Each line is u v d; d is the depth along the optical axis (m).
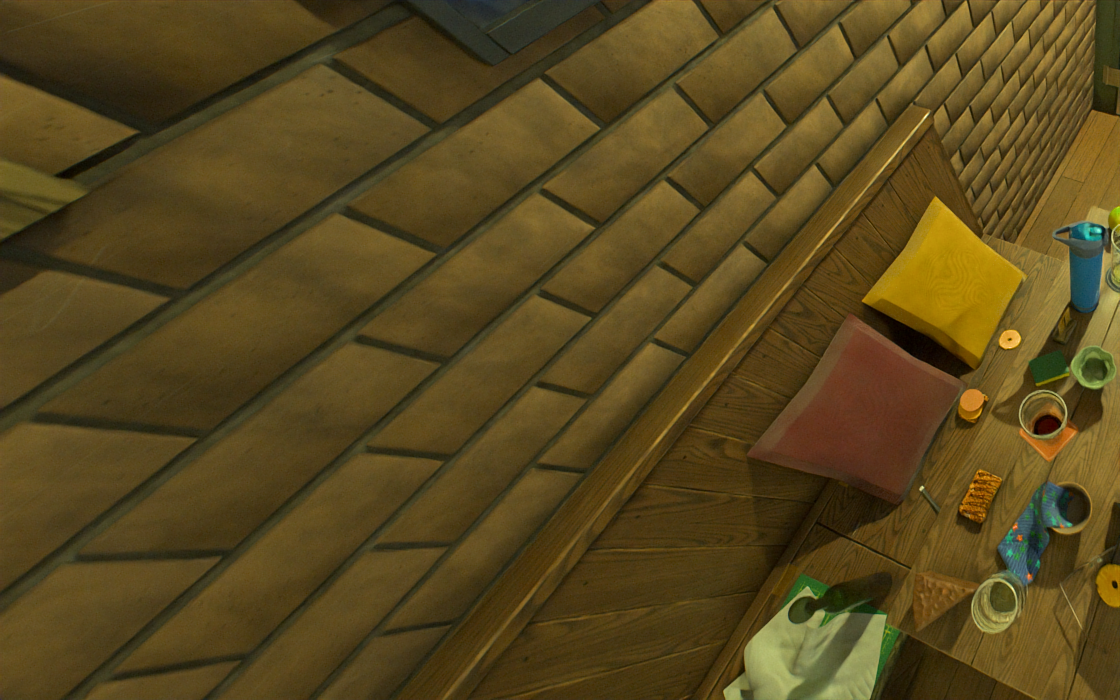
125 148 0.297
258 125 0.333
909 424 1.009
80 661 0.340
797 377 0.884
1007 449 0.807
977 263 1.151
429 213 0.422
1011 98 1.443
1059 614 0.694
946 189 1.154
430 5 0.374
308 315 0.380
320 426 0.406
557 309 0.537
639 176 0.568
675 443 0.698
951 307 1.095
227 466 0.369
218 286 0.342
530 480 0.572
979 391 1.122
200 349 0.342
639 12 0.514
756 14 0.636
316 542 0.427
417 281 0.432
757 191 0.727
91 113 0.283
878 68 0.876
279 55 0.331
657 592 0.745
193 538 0.366
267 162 0.341
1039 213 2.020
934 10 0.967
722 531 0.829
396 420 0.449
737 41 0.621
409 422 0.456
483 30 0.406
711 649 0.890
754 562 0.927
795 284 0.801
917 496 1.050
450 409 0.481
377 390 0.430
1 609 0.310
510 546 0.577
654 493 0.691
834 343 0.933
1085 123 2.291
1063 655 0.671
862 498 1.047
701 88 0.599
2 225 0.264
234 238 0.339
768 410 0.843
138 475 0.336
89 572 0.332
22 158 0.270
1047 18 1.485
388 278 0.413
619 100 0.523
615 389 0.630
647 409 0.687
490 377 0.502
